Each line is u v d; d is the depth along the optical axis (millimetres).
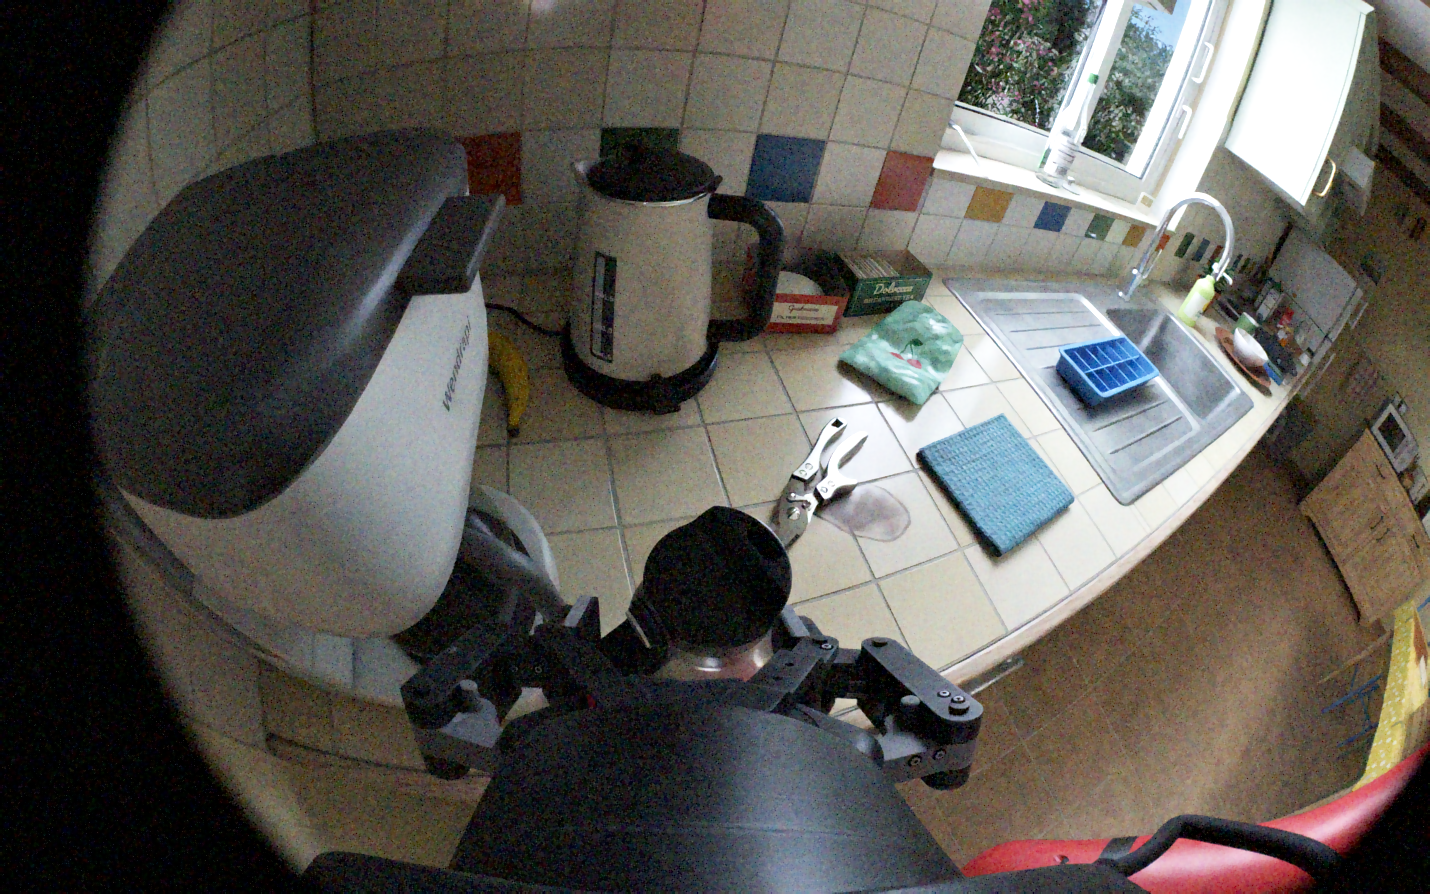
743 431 488
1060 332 831
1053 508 484
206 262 52
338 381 67
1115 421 663
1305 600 1431
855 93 589
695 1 434
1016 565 434
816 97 576
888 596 385
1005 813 787
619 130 511
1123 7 711
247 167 94
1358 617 1284
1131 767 868
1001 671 522
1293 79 659
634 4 411
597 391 452
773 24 486
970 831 746
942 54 582
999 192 805
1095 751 933
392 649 191
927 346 646
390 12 272
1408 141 715
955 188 764
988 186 778
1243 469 2227
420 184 109
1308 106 644
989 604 395
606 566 344
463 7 321
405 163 114
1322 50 522
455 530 127
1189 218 1138
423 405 110
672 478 425
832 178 673
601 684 81
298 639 114
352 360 72
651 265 392
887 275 675
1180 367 1081
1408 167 968
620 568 346
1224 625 1320
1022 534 448
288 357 54
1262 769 699
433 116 388
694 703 56
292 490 53
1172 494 563
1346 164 731
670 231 383
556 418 436
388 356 88
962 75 615
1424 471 1094
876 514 450
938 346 643
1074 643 1247
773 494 441
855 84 579
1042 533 471
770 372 562
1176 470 605
